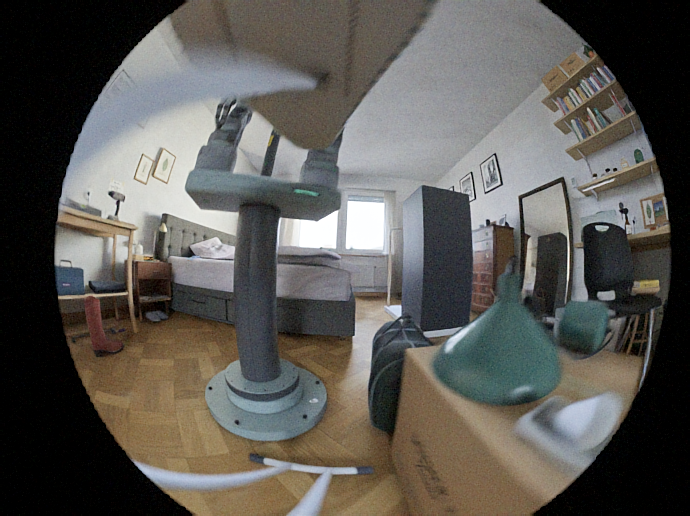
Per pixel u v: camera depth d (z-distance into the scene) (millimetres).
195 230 1846
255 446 326
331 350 1243
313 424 496
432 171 3857
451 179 3657
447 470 132
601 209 682
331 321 1408
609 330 118
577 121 570
